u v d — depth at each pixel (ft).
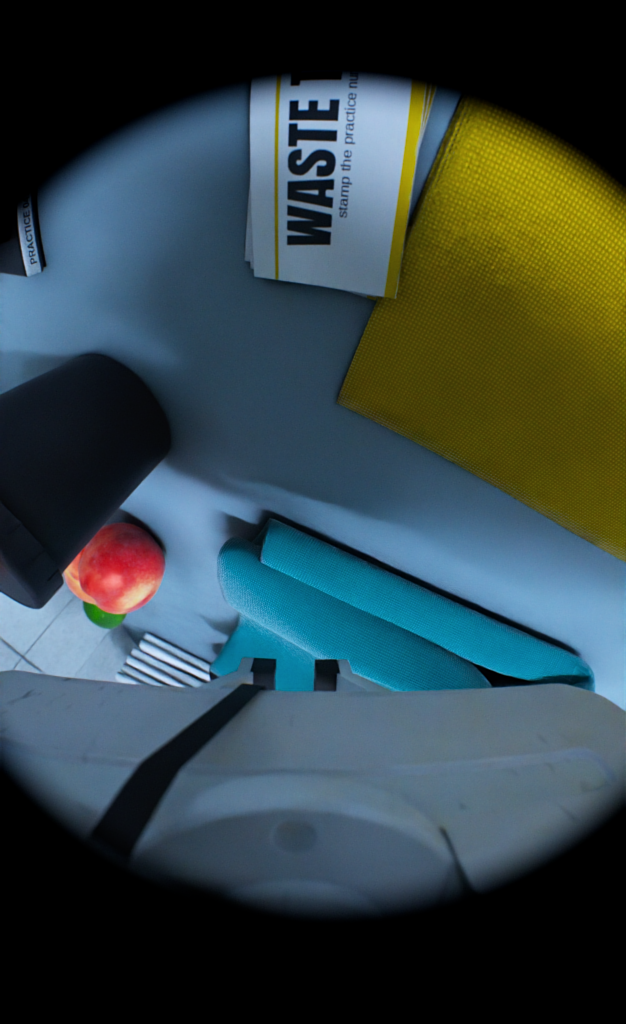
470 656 0.787
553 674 0.780
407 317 0.467
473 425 0.540
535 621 0.800
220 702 0.305
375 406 0.573
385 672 0.740
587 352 0.422
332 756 0.264
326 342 0.547
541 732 0.293
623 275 0.355
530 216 0.352
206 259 0.520
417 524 0.730
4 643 1.310
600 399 0.451
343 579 0.799
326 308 0.512
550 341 0.430
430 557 0.780
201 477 0.876
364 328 0.513
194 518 1.011
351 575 0.801
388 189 0.373
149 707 0.310
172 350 0.654
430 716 0.323
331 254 0.440
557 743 0.275
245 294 0.538
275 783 0.176
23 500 0.507
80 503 0.597
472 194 0.357
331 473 0.720
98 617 1.535
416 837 0.168
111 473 0.653
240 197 0.446
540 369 0.456
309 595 0.799
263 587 0.813
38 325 0.728
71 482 0.577
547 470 0.542
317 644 0.790
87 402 0.626
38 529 0.527
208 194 0.455
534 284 0.396
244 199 0.447
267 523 0.889
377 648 0.758
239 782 0.179
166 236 0.513
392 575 0.817
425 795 0.233
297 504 0.818
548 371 0.454
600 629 0.744
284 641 1.292
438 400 0.533
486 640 0.781
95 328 0.681
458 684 0.729
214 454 0.804
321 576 0.801
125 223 0.517
